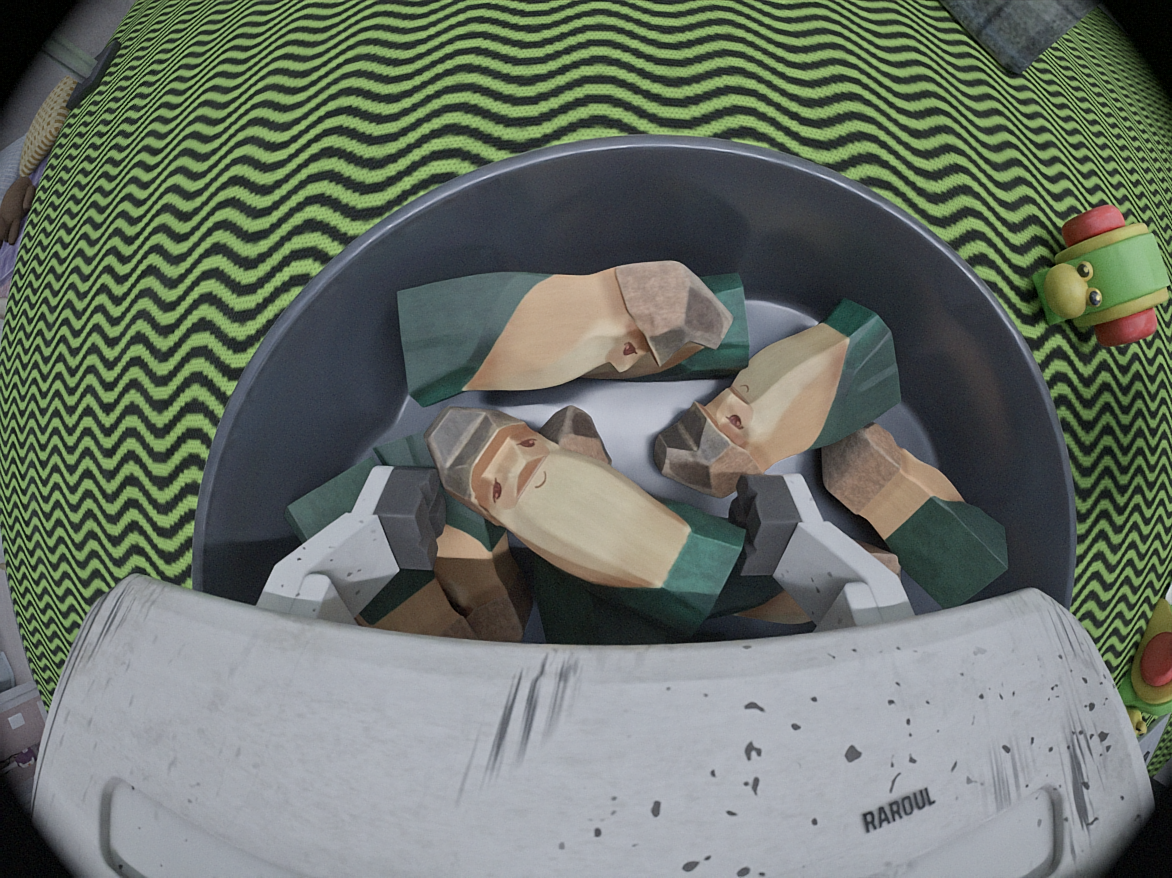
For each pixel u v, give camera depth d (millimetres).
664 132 147
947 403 127
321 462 134
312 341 104
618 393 148
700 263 136
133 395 154
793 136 146
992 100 142
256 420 102
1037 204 142
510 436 106
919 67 143
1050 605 56
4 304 390
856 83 145
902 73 144
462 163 149
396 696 51
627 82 147
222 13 151
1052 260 143
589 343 100
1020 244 143
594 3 147
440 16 148
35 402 157
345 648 56
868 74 144
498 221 106
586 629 117
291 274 151
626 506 96
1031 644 51
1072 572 90
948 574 112
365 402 134
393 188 149
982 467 123
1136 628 142
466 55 148
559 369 102
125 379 154
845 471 128
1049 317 138
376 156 150
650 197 109
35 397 157
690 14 146
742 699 52
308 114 150
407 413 150
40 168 525
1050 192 142
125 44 154
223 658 50
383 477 97
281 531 125
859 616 69
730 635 148
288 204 151
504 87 148
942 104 143
